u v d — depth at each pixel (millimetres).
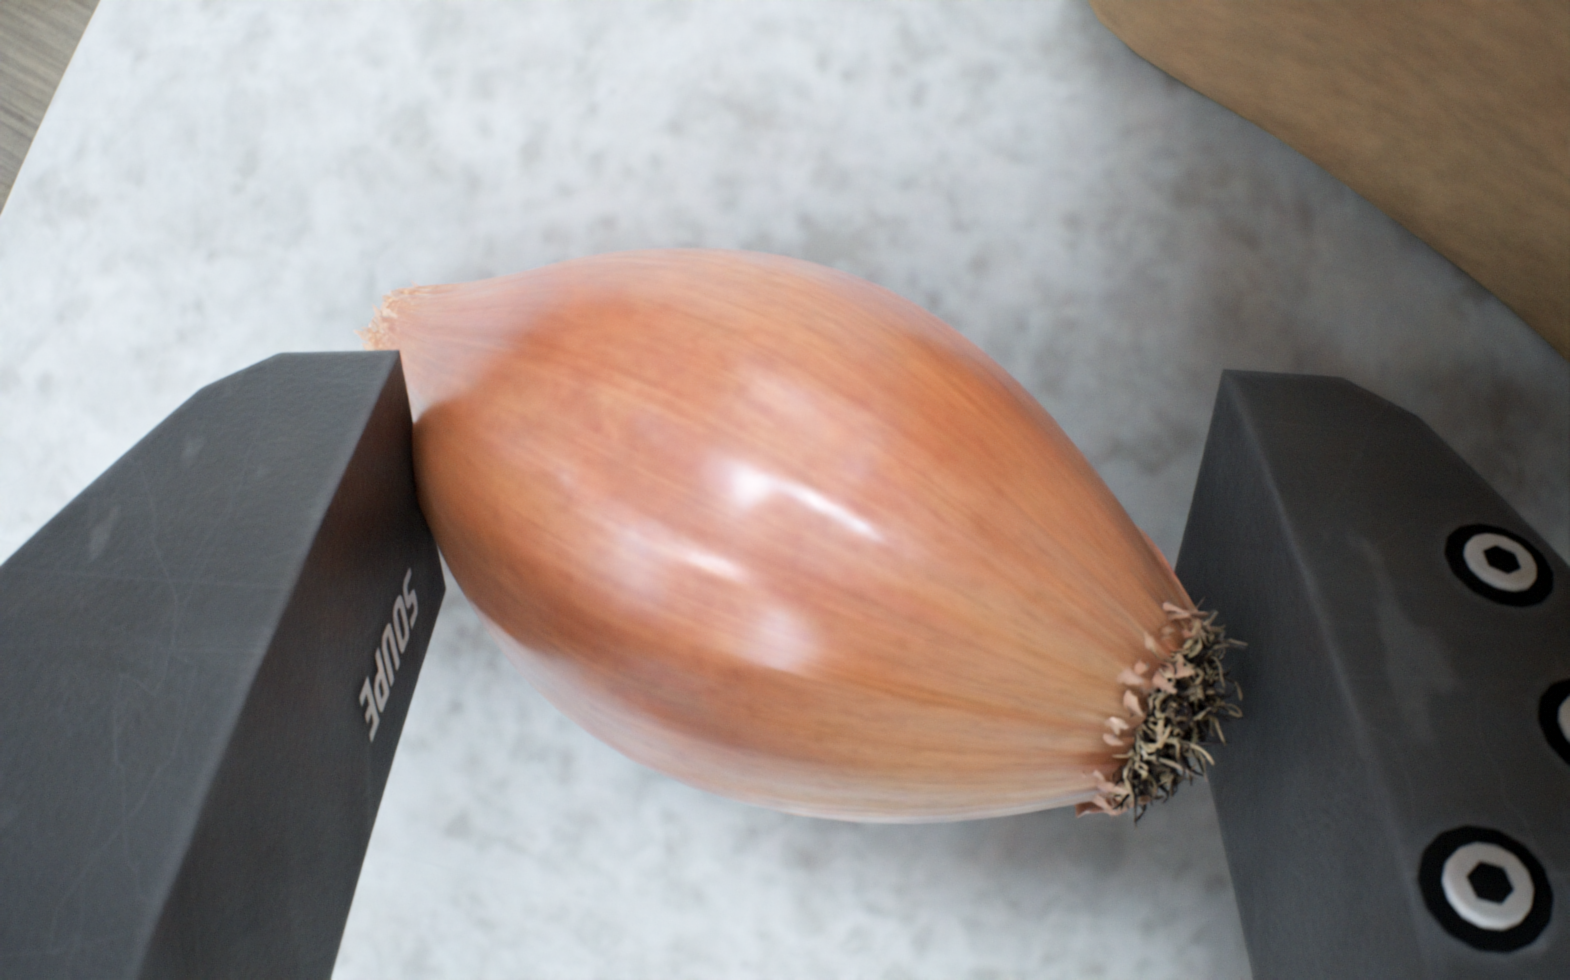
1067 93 120
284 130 129
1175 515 121
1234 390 98
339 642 89
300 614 82
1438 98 87
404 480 104
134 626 78
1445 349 117
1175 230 120
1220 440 100
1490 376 117
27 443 135
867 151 122
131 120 131
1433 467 91
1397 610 79
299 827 81
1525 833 65
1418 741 71
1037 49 120
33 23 1063
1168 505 122
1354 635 77
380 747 98
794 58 123
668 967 130
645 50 124
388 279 129
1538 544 84
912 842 126
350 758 91
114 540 84
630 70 124
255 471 90
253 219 130
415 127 127
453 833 132
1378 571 82
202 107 130
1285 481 89
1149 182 120
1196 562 106
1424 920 61
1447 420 118
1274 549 87
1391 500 88
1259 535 91
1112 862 124
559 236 126
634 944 130
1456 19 73
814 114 123
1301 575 82
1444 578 81
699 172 124
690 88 124
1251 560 92
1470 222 102
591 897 130
